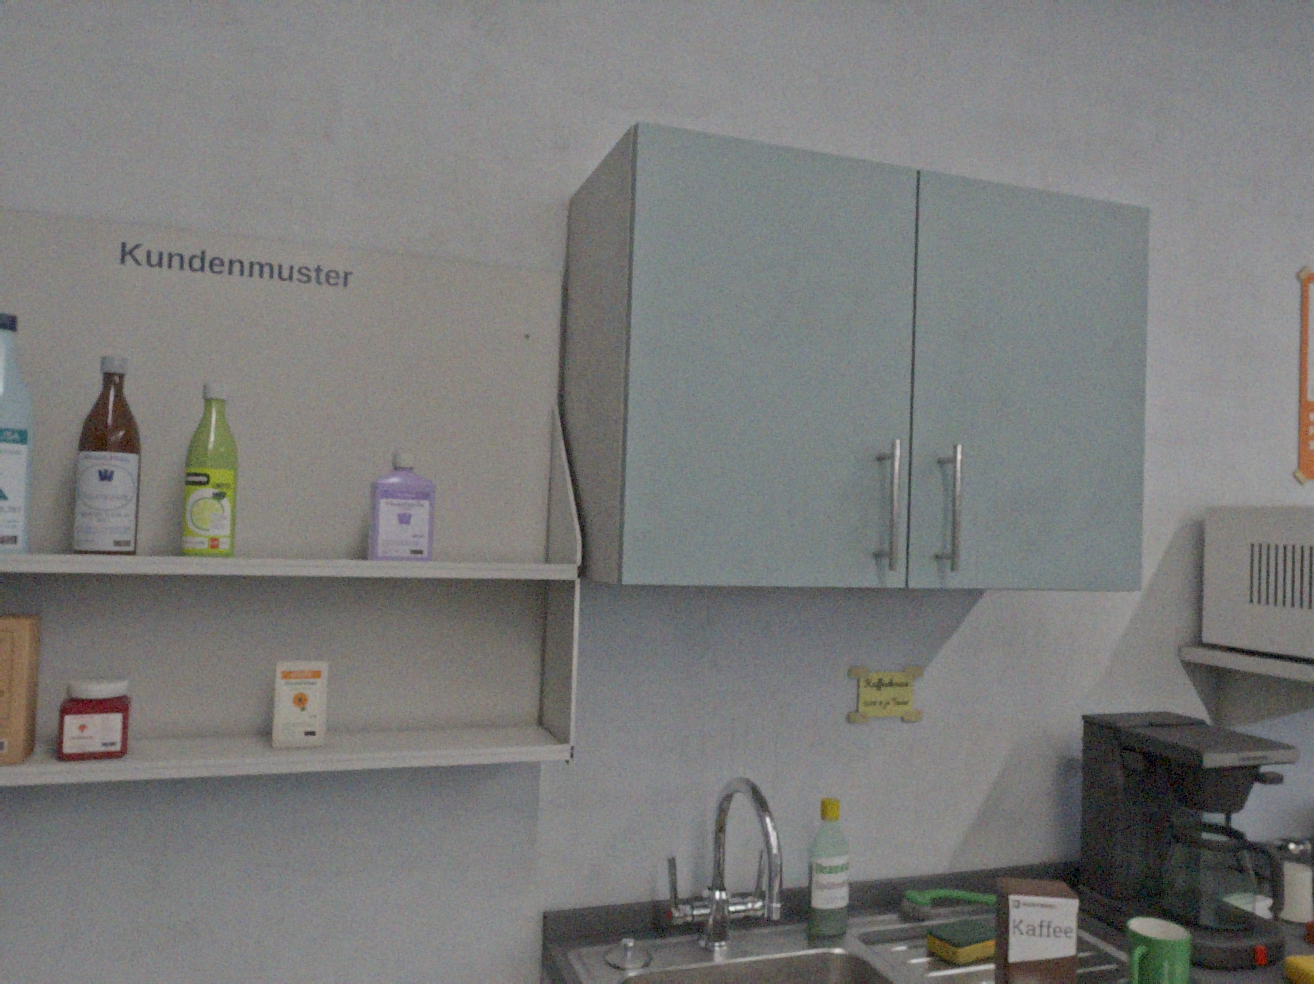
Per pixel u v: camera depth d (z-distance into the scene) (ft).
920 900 5.308
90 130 4.361
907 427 4.417
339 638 4.639
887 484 4.380
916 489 4.427
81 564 3.796
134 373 4.377
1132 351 4.833
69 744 3.920
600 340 4.402
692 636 5.240
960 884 5.690
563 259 5.043
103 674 4.322
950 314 4.498
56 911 4.277
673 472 4.056
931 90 5.766
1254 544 5.881
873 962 4.782
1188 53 6.399
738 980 4.749
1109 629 6.130
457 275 4.840
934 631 5.722
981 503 4.538
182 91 4.482
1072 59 6.098
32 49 4.293
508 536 4.903
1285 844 5.514
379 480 4.336
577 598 4.424
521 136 4.981
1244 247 6.532
